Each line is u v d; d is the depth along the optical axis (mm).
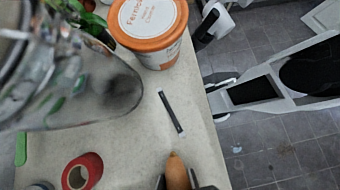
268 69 249
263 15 1224
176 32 106
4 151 162
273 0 1191
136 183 153
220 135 925
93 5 232
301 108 216
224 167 154
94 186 153
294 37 1139
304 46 209
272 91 272
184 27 110
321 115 934
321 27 1087
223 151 894
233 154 885
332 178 815
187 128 169
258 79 294
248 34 1166
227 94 382
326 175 821
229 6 1152
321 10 1028
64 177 141
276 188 815
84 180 153
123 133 170
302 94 986
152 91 186
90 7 227
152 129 170
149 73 194
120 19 114
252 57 1097
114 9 119
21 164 132
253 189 819
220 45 1144
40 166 162
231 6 1167
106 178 155
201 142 163
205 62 1101
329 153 859
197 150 161
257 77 295
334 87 192
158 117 175
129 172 156
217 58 1107
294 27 1170
